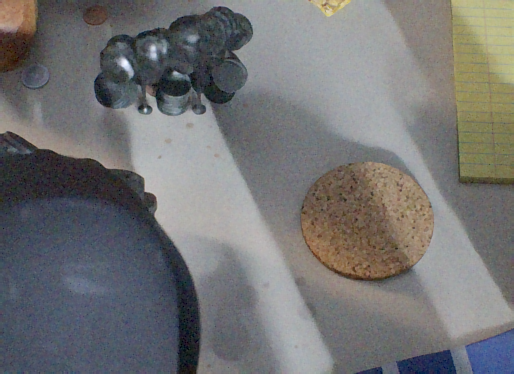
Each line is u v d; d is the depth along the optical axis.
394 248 0.970
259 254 0.975
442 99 1.057
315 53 1.085
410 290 0.957
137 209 0.357
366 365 0.923
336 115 1.048
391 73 1.073
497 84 1.056
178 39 0.988
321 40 1.093
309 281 0.962
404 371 0.918
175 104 1.034
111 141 1.035
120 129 1.042
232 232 0.986
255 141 1.034
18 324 0.335
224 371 0.921
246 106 1.054
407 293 0.956
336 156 1.026
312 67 1.077
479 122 1.034
